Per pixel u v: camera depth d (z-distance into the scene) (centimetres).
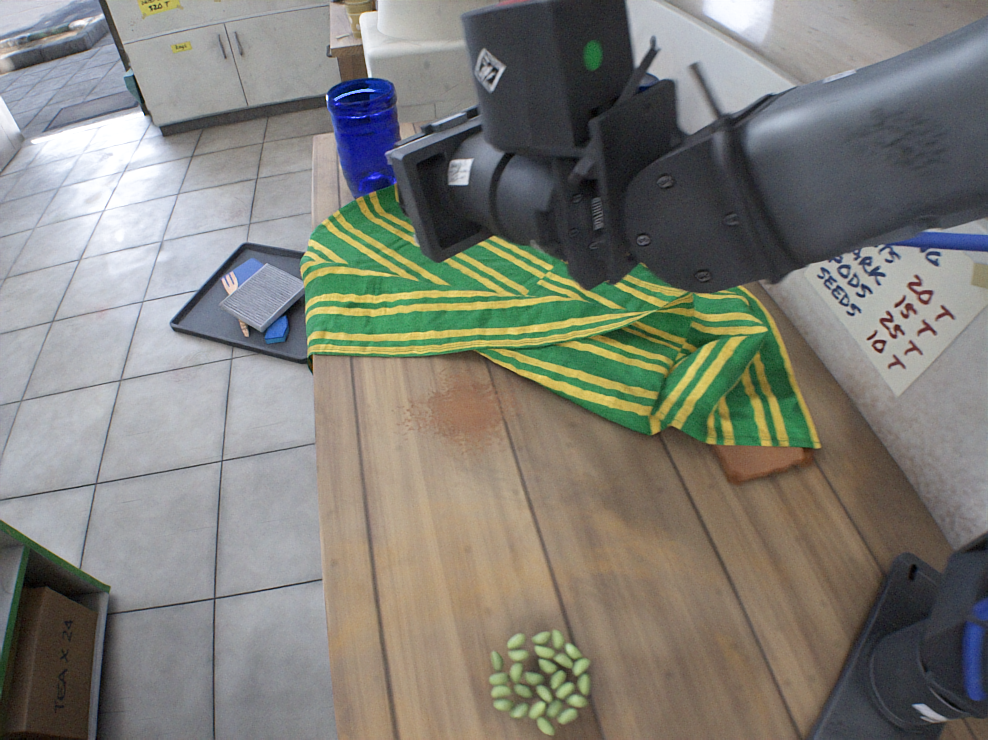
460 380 46.6
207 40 244.8
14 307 187.3
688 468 40.8
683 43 58.2
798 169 15.0
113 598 116.4
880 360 40.6
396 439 42.8
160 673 105.9
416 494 39.7
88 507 132.2
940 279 33.5
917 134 12.2
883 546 35.9
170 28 234.5
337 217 61.9
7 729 75.4
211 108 272.3
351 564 36.1
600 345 46.8
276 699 104.0
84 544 125.4
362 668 31.6
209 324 177.8
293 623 115.0
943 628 21.0
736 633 32.6
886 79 12.5
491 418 44.1
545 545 37.0
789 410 42.9
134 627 112.2
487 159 27.1
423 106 97.3
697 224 19.7
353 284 53.0
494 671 31.6
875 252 39.0
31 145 291.7
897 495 38.5
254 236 211.3
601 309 49.4
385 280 53.2
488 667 31.7
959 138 11.5
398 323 50.6
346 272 53.5
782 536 36.9
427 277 55.6
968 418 32.9
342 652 32.2
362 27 99.5
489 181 26.6
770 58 47.6
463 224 34.4
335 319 51.2
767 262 18.2
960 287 31.9
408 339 49.5
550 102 20.1
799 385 46.1
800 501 38.7
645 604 34.1
